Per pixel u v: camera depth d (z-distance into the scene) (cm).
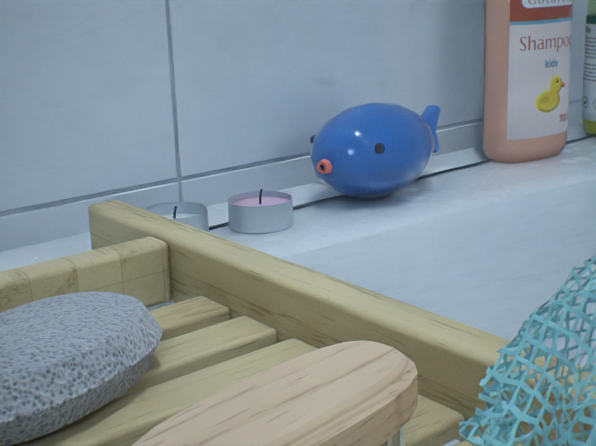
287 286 34.3
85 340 28.3
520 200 60.7
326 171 56.2
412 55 68.8
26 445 27.1
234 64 58.9
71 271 37.7
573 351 64.2
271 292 35.1
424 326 29.6
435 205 57.9
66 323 29.2
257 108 60.7
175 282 40.8
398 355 25.1
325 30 63.1
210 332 35.0
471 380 27.7
